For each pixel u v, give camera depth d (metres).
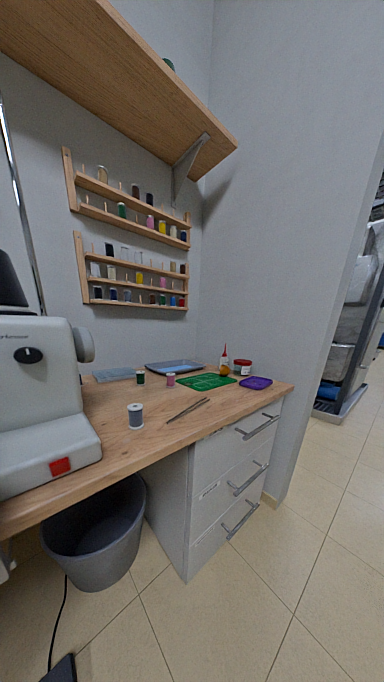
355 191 0.434
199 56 0.609
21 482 0.192
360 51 0.392
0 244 0.449
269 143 0.548
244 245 0.664
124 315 0.685
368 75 0.389
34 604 0.499
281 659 0.426
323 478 0.938
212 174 0.709
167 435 0.307
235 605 0.506
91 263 0.548
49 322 0.227
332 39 0.418
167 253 0.725
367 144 0.408
